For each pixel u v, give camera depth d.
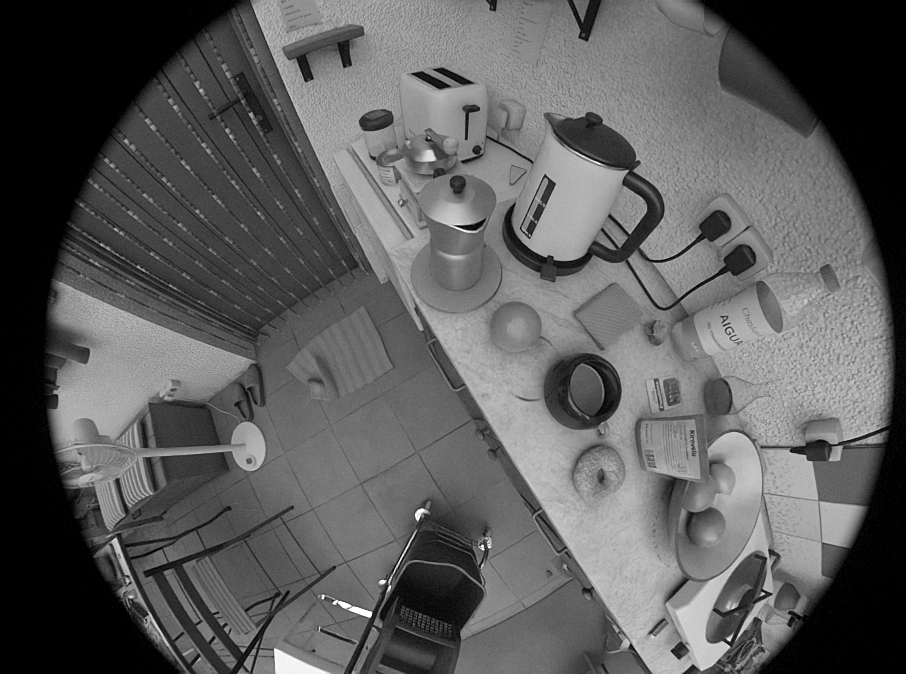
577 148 0.219
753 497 0.274
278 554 0.957
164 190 0.366
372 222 0.485
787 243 0.185
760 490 0.266
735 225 0.232
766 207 0.190
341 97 0.421
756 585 0.214
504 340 0.334
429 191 0.250
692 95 0.180
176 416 0.825
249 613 0.813
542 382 0.377
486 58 0.417
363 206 0.495
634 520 0.332
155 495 0.584
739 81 0.066
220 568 0.869
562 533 0.326
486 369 0.378
